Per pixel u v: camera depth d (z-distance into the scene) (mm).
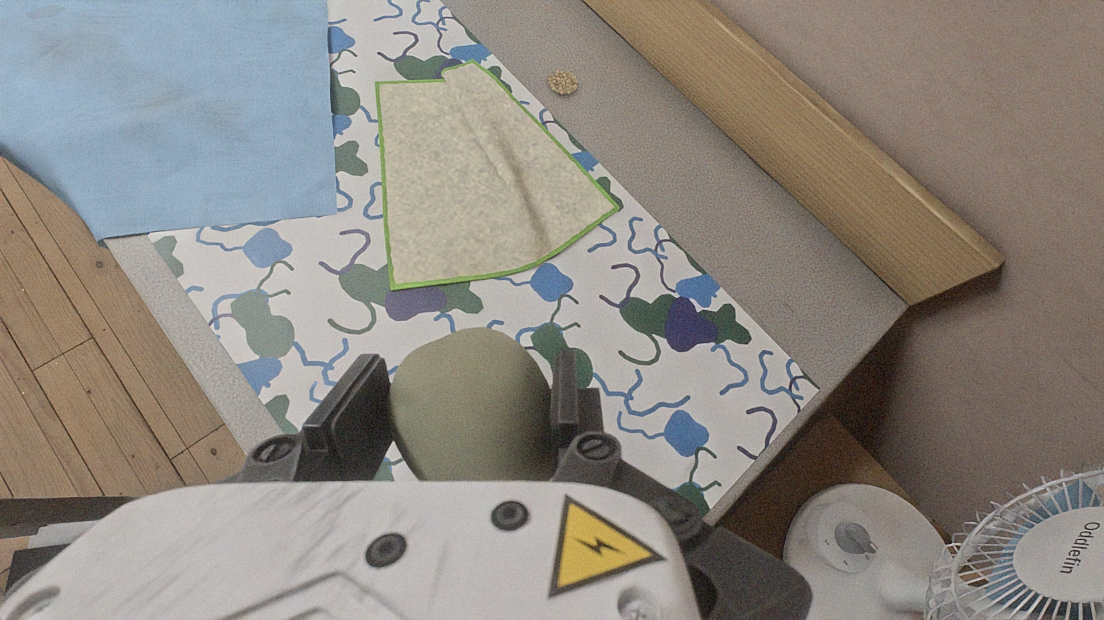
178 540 72
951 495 639
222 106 461
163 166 441
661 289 468
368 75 513
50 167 432
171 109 449
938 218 426
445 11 560
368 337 415
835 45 425
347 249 441
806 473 568
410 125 495
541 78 545
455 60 536
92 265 1275
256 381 391
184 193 438
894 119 424
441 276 441
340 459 123
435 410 132
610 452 111
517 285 450
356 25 535
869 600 492
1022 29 330
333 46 521
